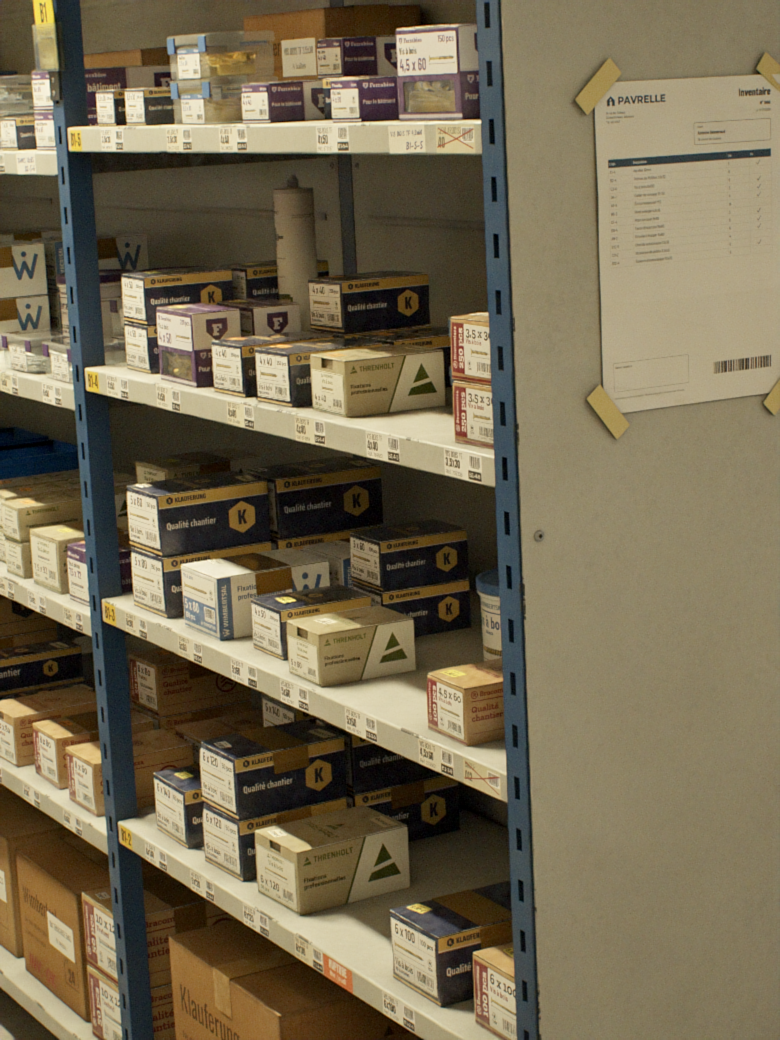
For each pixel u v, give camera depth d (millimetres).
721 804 2222
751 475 2182
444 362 2547
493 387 2064
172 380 2711
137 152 2677
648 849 2184
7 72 3647
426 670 2525
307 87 2450
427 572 2672
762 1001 2285
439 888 2709
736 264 2135
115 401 2952
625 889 2177
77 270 2880
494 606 2426
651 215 2078
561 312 2047
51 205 3991
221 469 3225
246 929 3000
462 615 2702
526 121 2000
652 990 2211
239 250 3378
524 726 2097
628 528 2118
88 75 2972
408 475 3034
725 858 2234
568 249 2041
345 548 2816
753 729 2229
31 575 3249
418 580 2668
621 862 2170
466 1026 2312
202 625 2737
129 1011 3069
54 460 3558
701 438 2146
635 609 2135
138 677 3372
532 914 2130
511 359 2032
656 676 2159
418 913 2415
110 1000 3193
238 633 2711
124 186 3708
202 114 2553
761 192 2137
